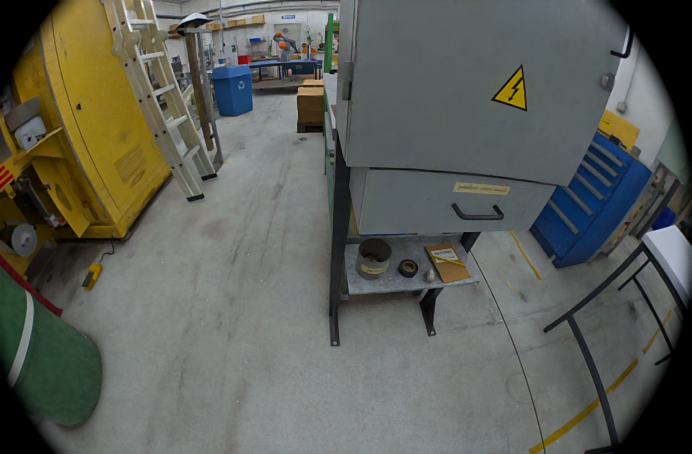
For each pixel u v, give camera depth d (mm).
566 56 170
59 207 858
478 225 426
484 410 689
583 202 975
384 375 852
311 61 3977
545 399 651
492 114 256
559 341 864
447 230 430
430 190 358
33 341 331
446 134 282
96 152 955
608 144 712
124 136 1199
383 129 277
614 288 1064
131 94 1163
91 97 795
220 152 2040
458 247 742
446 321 1033
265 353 906
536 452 468
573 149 283
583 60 164
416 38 193
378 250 675
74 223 1001
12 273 471
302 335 981
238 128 2901
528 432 556
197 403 696
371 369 873
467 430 636
